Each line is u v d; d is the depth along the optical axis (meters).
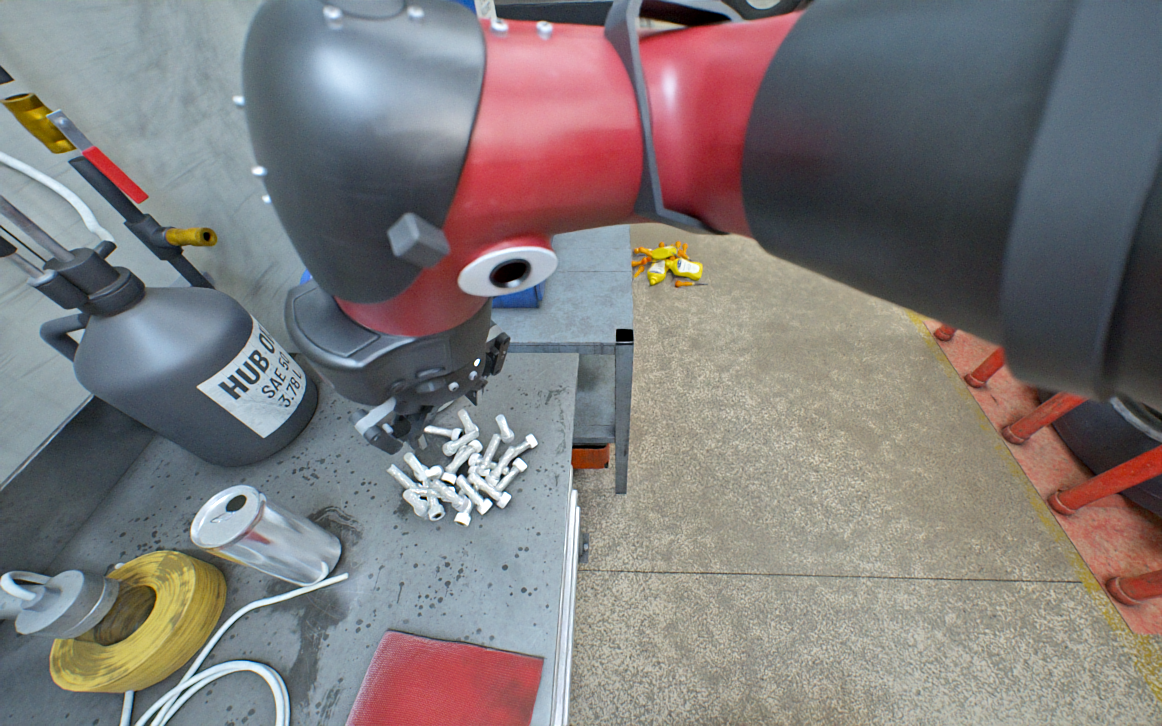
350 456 0.584
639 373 1.783
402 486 0.553
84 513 0.535
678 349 1.864
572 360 0.685
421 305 0.185
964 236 0.086
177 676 0.427
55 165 0.531
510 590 0.469
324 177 0.125
